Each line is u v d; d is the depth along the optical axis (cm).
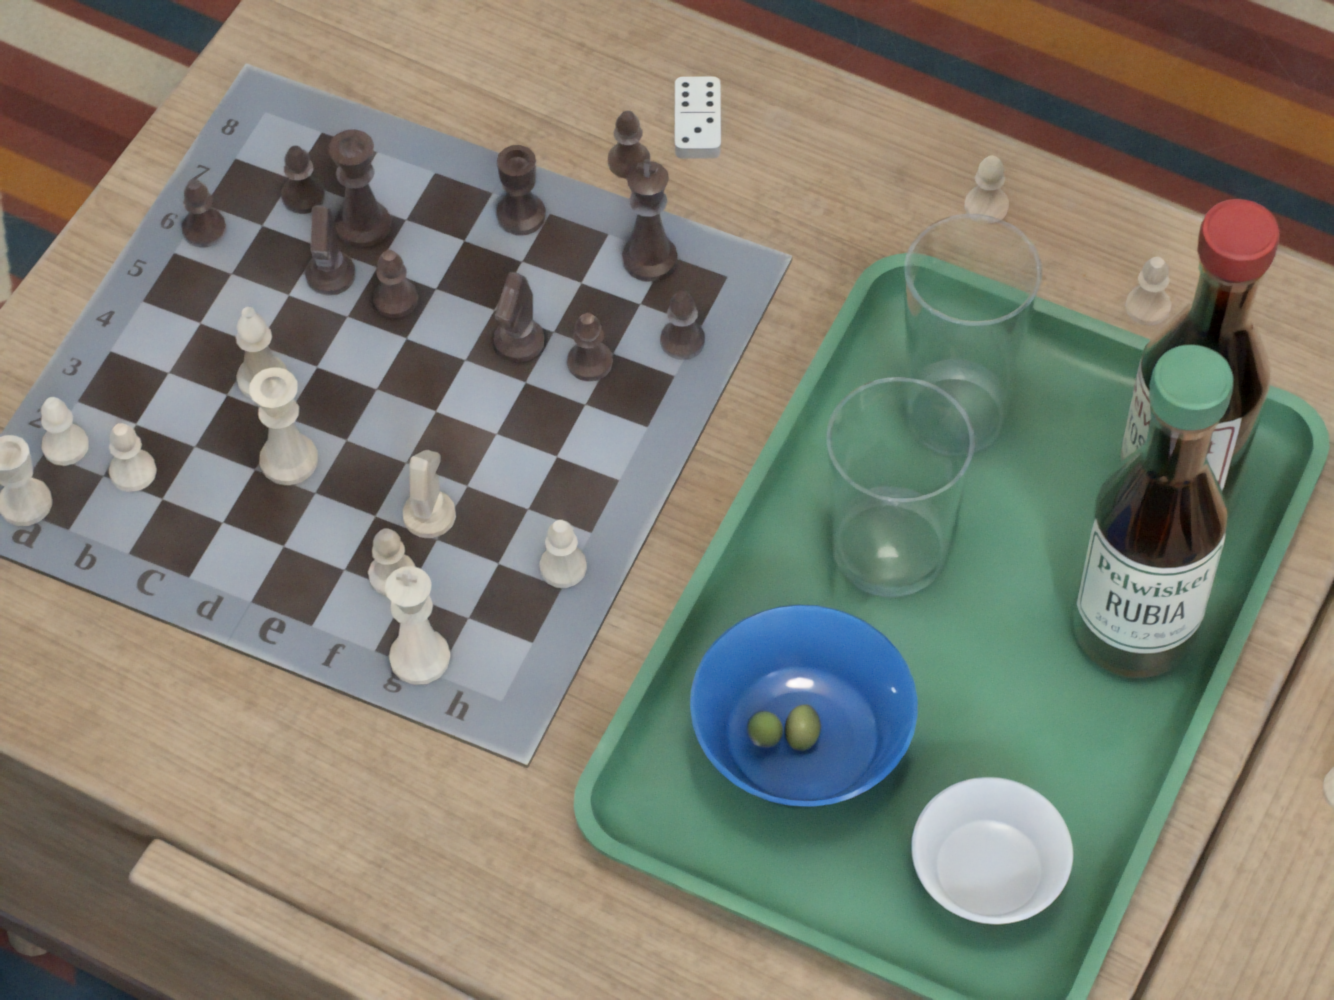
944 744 145.4
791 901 141.3
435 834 143.9
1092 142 217.9
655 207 155.7
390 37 169.0
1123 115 219.2
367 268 160.4
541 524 152.1
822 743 144.6
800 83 166.9
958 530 151.5
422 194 162.9
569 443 154.6
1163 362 130.6
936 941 140.2
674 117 165.8
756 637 144.8
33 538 152.1
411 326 158.4
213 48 168.7
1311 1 224.4
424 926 141.5
